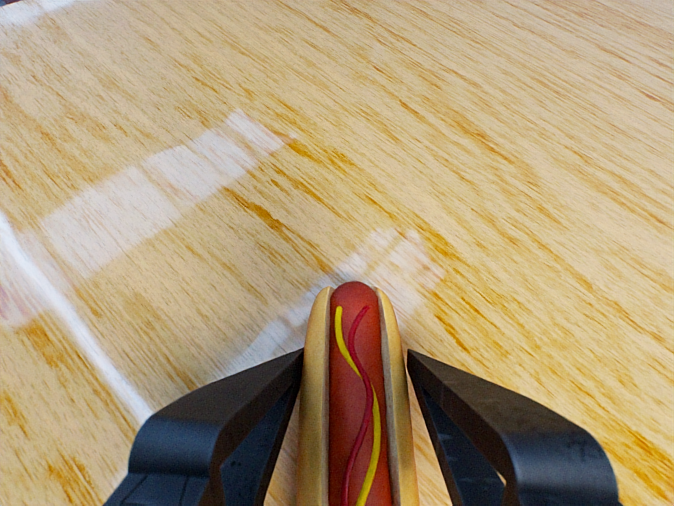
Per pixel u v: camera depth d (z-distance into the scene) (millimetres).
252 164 196
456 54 269
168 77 225
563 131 236
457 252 181
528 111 243
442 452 95
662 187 219
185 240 169
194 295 156
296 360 122
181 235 171
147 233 169
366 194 194
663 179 222
